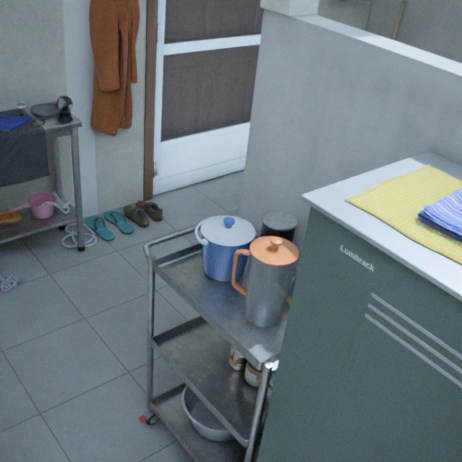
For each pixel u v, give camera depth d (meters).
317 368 1.175
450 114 1.211
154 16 2.894
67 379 2.252
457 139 1.216
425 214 0.968
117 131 2.999
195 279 1.657
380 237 0.930
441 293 0.869
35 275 2.790
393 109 1.326
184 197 3.598
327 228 1.029
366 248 0.967
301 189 1.664
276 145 1.693
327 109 1.490
